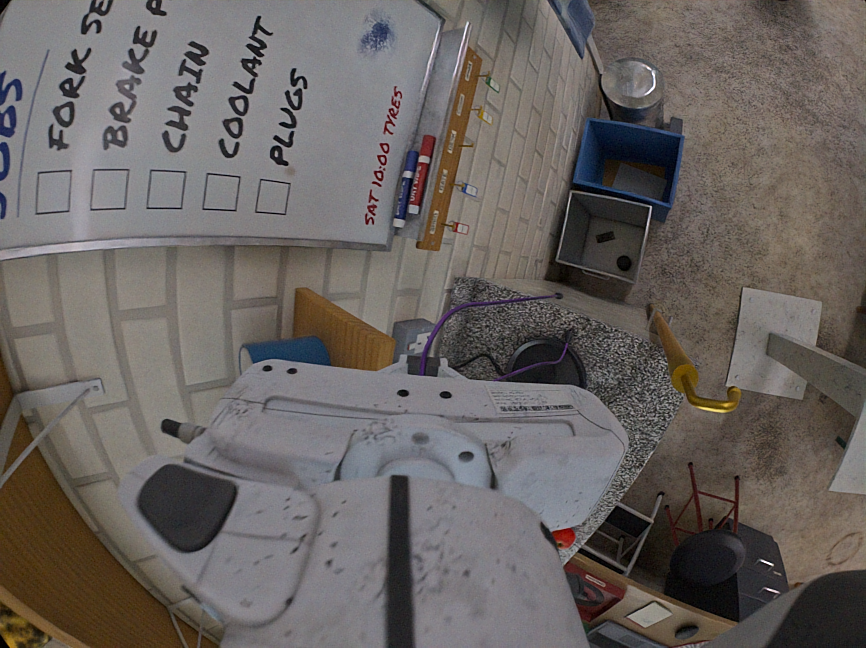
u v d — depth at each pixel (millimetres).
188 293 274
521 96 622
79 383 174
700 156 873
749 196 761
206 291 292
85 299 171
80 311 168
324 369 154
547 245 1085
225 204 264
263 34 196
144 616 175
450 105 373
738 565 505
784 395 719
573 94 848
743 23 450
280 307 386
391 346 289
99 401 201
